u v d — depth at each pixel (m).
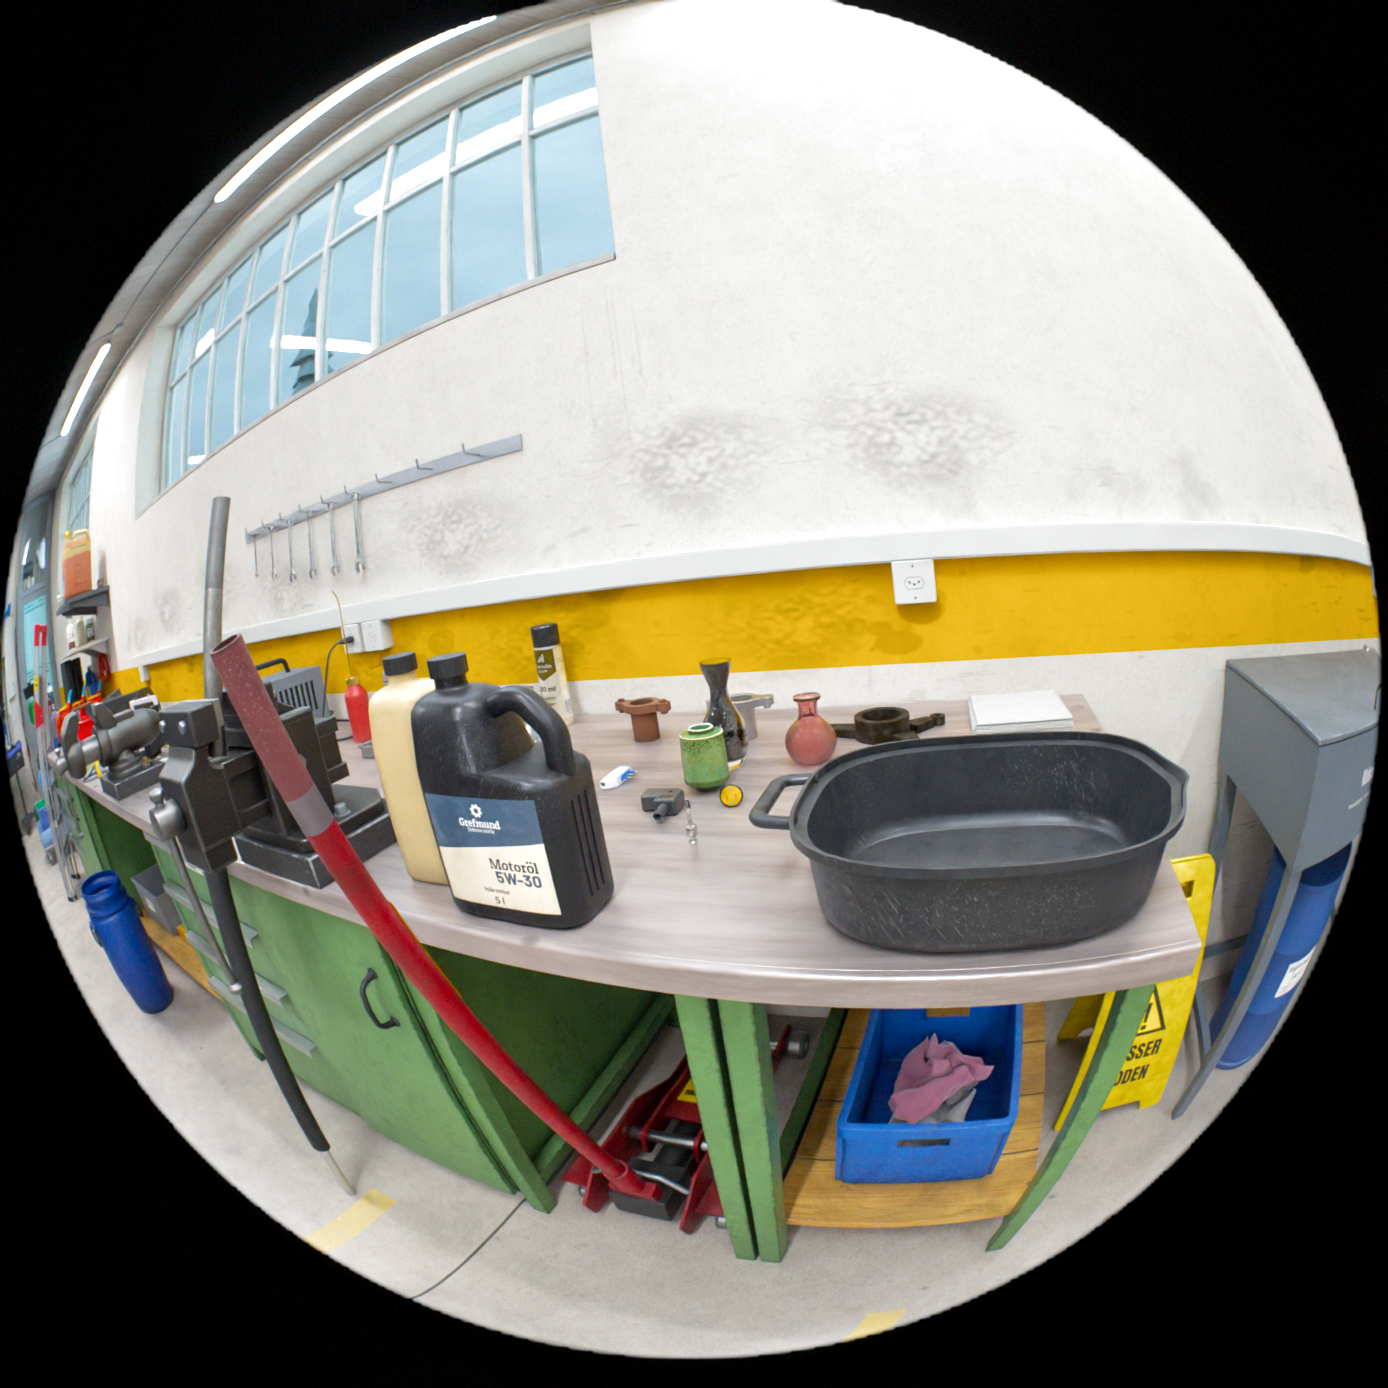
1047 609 1.262
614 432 1.499
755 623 1.491
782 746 1.253
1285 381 0.826
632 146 1.289
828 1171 0.960
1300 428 0.848
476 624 1.749
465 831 0.723
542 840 0.690
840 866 0.570
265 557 2.039
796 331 1.305
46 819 2.563
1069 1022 1.265
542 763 0.723
